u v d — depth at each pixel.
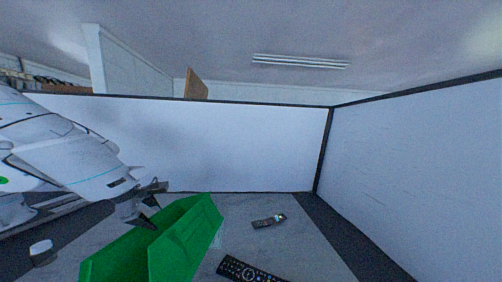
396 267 0.402
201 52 1.668
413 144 0.399
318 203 0.732
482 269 0.277
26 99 0.315
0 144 0.431
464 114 0.310
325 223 0.578
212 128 0.732
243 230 0.521
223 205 0.679
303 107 0.738
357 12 1.019
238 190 0.827
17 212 0.474
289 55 1.658
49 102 0.651
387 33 1.224
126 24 1.238
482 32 1.168
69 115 0.669
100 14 1.134
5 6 1.090
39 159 0.226
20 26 1.321
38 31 1.387
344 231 0.537
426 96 0.378
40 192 0.734
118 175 0.295
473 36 1.219
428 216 0.355
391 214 0.441
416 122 0.396
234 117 0.731
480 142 0.286
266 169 0.811
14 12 1.148
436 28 1.144
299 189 0.863
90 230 0.492
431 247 0.346
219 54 1.698
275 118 0.746
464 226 0.300
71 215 0.567
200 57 1.793
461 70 1.872
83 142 0.261
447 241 0.321
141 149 0.732
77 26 1.290
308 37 1.318
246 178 0.814
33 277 0.340
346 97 2.919
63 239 0.452
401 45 1.385
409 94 0.409
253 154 0.786
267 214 0.622
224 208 0.654
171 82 2.596
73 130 0.350
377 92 2.923
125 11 1.093
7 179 0.237
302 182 0.853
